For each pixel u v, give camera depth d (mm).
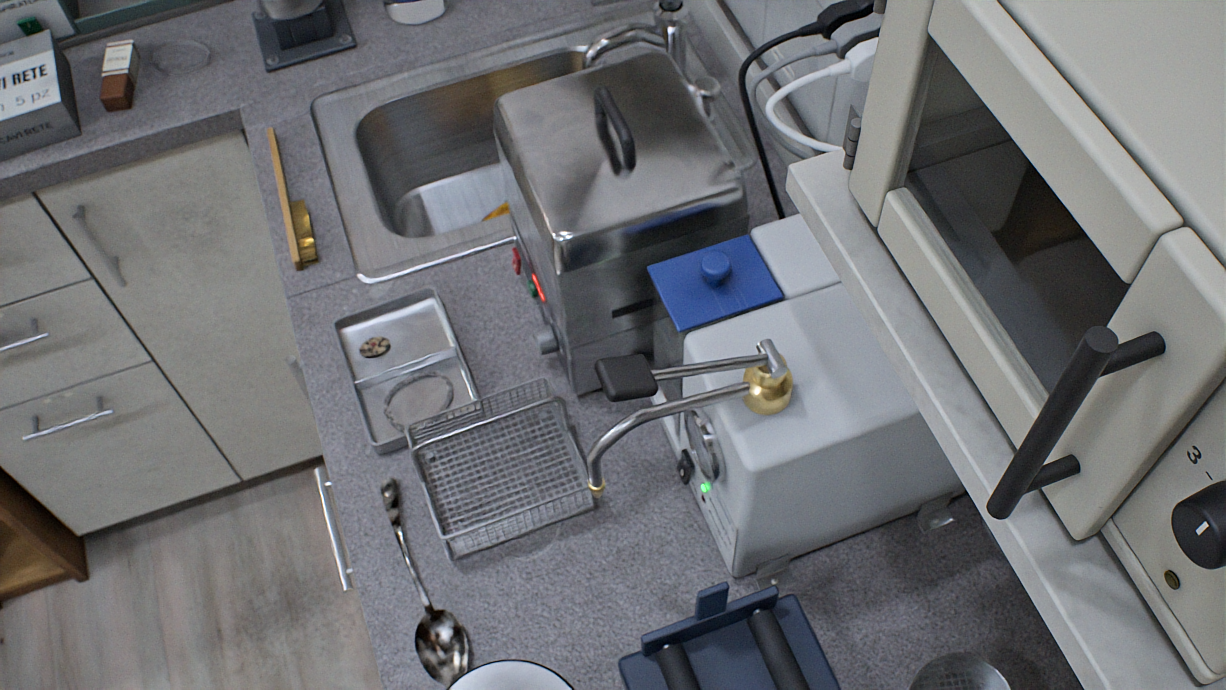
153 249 1375
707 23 1238
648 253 853
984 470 461
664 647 809
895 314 507
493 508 948
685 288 806
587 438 982
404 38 1283
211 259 1426
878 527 923
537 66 1264
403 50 1272
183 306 1477
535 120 877
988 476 460
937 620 877
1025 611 877
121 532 1934
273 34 1287
